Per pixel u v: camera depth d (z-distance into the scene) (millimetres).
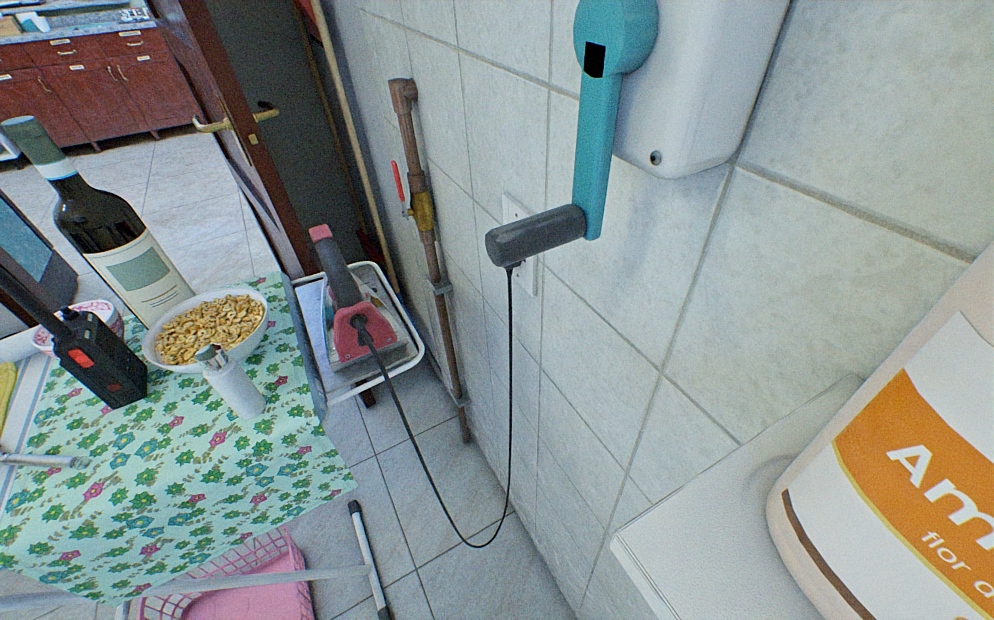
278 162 1732
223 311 577
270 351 595
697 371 344
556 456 741
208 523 524
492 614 1086
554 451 741
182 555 535
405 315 663
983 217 166
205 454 479
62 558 446
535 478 924
